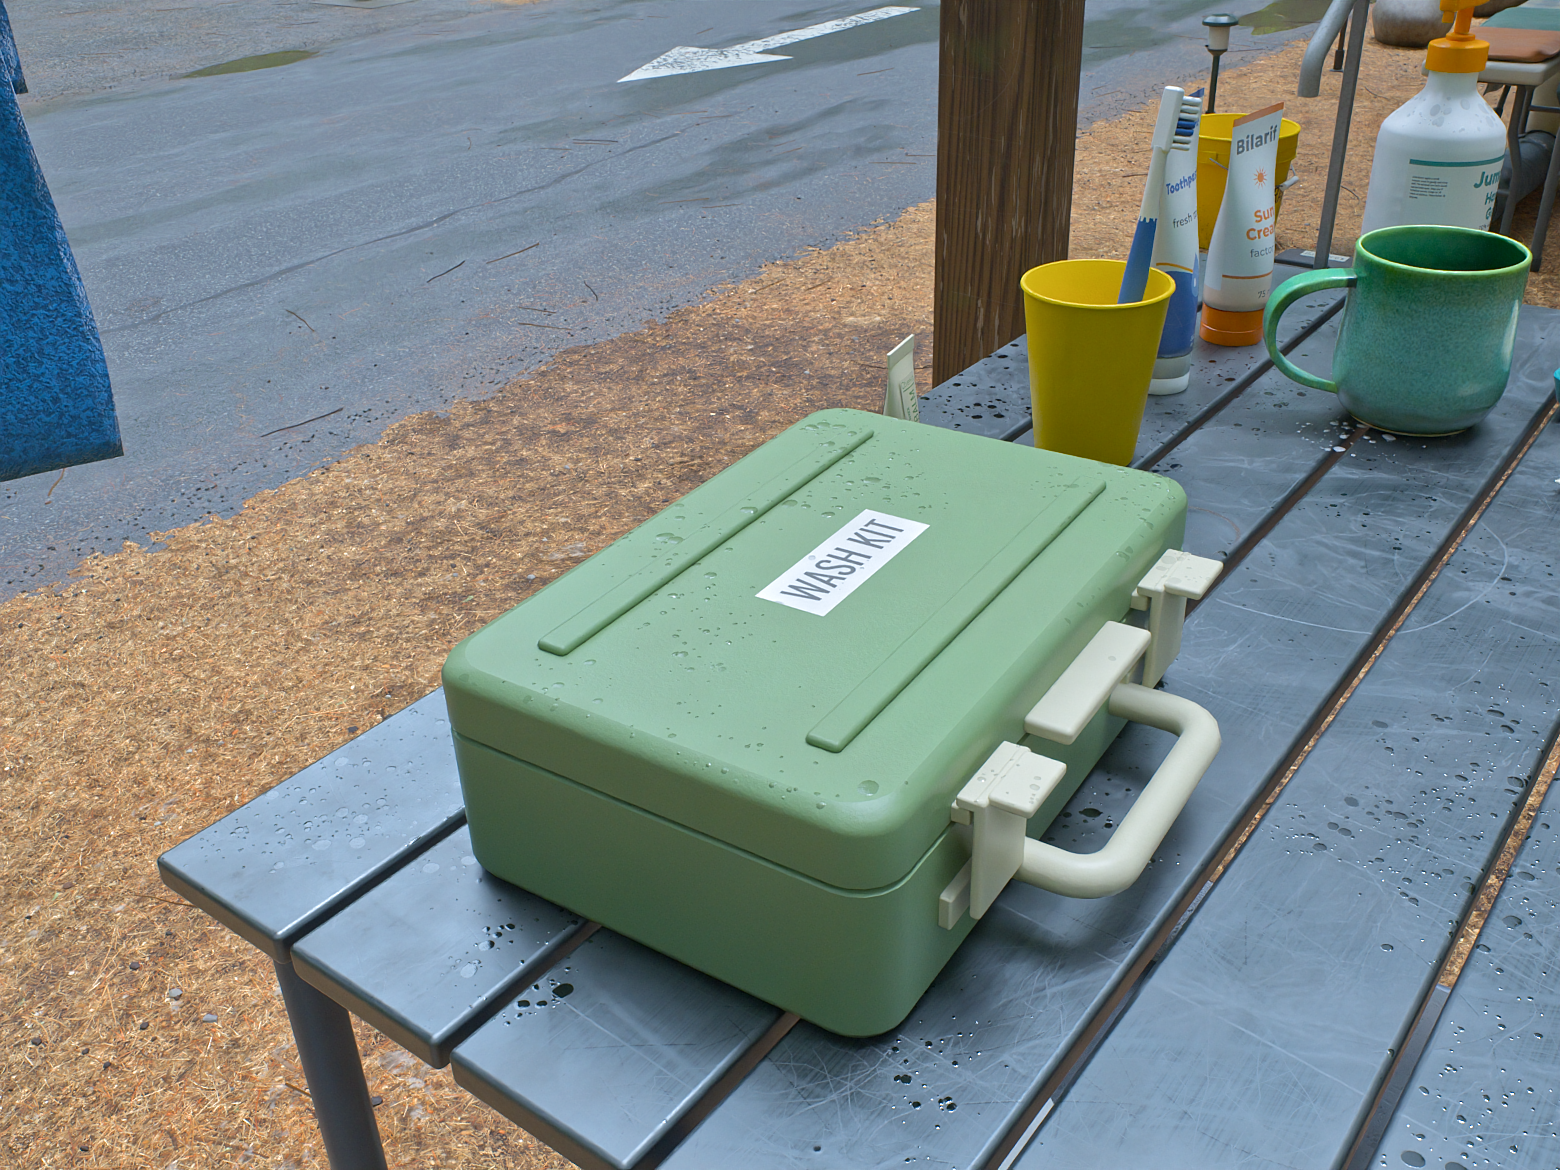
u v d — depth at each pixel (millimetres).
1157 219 793
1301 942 457
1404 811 510
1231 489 736
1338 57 5329
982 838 412
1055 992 442
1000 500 545
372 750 565
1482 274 724
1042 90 1173
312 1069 561
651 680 446
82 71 6359
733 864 417
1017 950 458
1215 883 482
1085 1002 438
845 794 393
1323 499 722
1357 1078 410
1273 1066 414
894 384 689
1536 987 437
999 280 1250
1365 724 556
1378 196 886
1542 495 717
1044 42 1153
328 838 519
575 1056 427
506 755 458
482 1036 435
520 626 477
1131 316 703
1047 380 736
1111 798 523
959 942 452
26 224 480
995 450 584
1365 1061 415
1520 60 3213
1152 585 509
